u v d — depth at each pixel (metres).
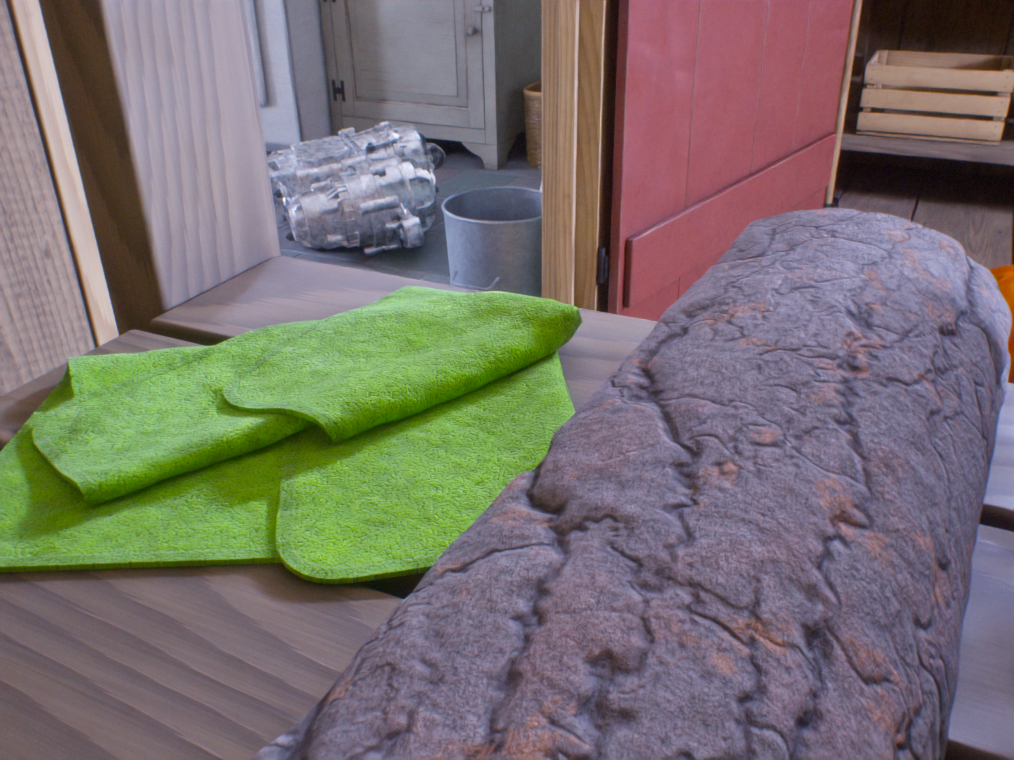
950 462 0.246
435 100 3.300
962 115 2.801
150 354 0.377
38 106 0.603
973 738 0.214
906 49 3.093
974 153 2.646
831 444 0.224
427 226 2.548
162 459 0.306
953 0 2.975
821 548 0.193
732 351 0.260
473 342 0.365
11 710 0.226
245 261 0.487
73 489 0.306
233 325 0.424
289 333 0.390
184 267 0.448
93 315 0.674
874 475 0.221
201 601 0.260
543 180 1.638
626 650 0.159
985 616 0.250
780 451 0.217
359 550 0.272
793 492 0.203
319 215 2.429
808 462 0.215
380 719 0.149
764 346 0.261
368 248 2.534
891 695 0.175
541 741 0.141
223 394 0.353
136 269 0.439
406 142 2.693
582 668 0.155
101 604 0.259
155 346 0.406
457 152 3.542
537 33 3.382
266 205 0.493
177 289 0.447
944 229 2.679
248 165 0.475
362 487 0.301
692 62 1.629
